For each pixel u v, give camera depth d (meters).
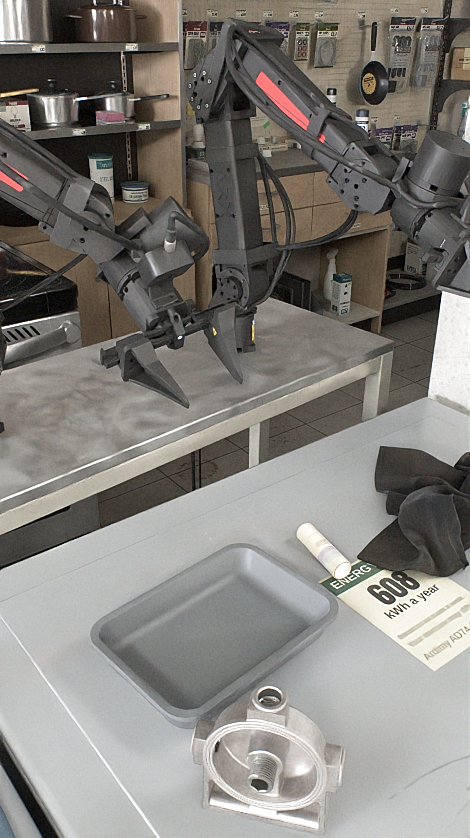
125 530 0.765
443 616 0.655
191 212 3.071
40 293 1.635
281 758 0.458
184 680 0.585
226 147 1.004
